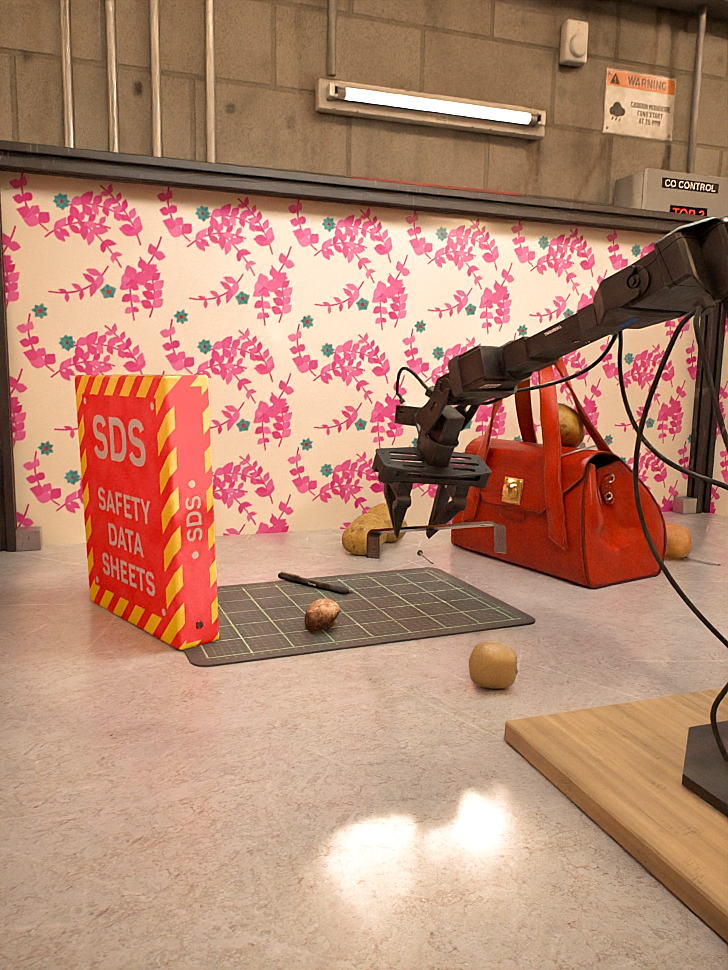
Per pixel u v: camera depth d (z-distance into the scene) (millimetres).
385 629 946
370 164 2040
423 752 646
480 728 691
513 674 766
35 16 1749
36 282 1309
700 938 437
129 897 462
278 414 1483
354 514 1566
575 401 1220
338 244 1475
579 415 1240
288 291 1455
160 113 1839
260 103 1930
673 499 1837
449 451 937
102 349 1359
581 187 2247
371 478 1567
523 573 1237
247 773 607
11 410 1324
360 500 1566
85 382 976
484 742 665
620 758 604
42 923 439
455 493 967
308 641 899
